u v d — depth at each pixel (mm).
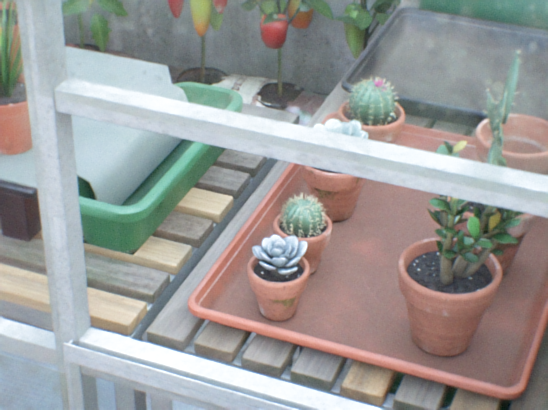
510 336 1296
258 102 3234
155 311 1381
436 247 1278
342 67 3418
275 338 1292
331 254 1425
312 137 1014
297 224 1346
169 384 1213
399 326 1309
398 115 1565
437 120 1710
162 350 1237
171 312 1330
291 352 1280
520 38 1902
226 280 1364
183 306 1339
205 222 1484
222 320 1277
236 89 3279
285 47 3459
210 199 1530
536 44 1895
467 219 1224
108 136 1491
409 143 1639
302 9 3051
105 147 1468
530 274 1393
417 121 1711
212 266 1356
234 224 1481
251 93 3263
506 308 1338
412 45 1925
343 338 1290
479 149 1468
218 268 1354
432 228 1474
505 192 958
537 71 1848
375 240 1450
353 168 1003
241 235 1408
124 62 1668
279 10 3106
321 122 1647
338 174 1422
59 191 1148
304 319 1318
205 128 1042
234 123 1033
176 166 1454
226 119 1039
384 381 1234
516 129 1520
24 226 1430
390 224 1481
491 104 1229
